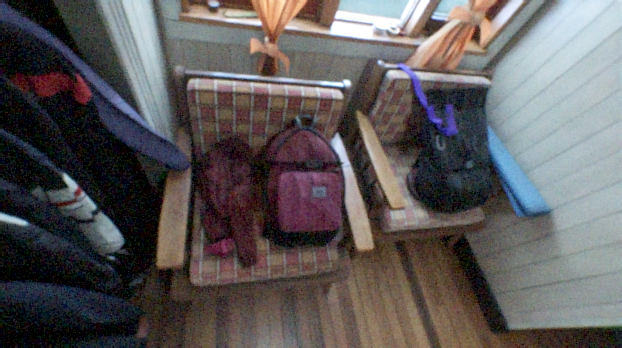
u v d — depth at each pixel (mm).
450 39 1260
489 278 1539
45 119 494
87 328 530
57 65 528
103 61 650
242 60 1256
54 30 827
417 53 1315
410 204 1348
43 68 513
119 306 628
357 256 1521
